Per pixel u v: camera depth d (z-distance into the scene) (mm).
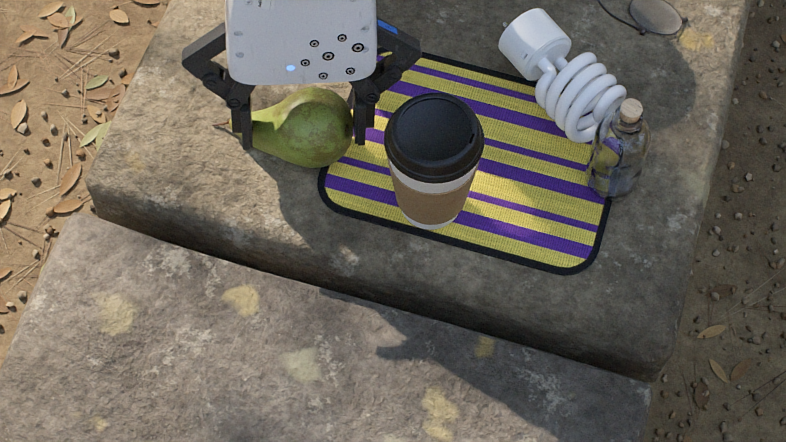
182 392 962
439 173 920
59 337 980
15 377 966
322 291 997
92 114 1901
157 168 1041
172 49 1088
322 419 954
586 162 1040
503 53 1056
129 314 988
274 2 895
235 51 928
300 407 958
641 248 1011
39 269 1799
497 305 1000
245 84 961
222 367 970
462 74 1074
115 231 1017
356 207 1023
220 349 976
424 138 927
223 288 997
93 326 984
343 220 1021
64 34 1962
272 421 953
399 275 1007
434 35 1094
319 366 971
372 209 1022
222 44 942
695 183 1036
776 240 1815
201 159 1044
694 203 1028
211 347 977
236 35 919
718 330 1761
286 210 1025
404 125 932
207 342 979
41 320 985
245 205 1027
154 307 991
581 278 1001
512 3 1108
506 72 1079
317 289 997
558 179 1033
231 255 1055
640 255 1009
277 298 994
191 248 1075
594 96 1005
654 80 1076
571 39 1093
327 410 957
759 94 1918
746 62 1942
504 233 1014
